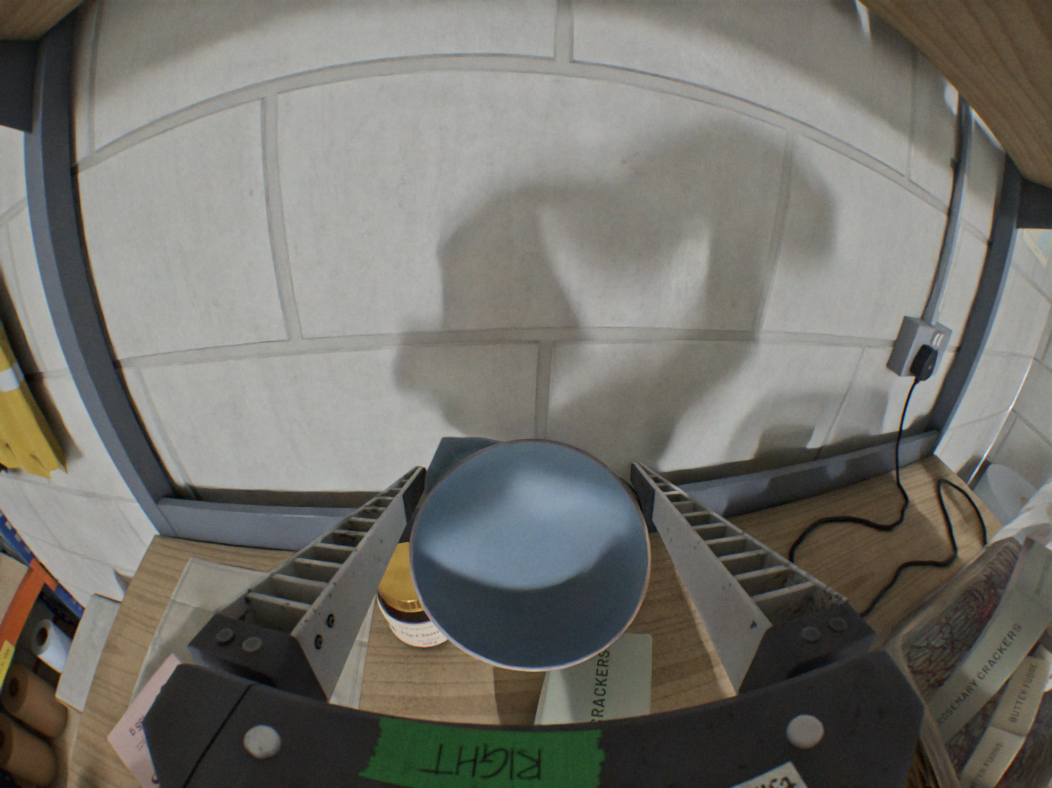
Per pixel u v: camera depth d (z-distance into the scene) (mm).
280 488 395
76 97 122
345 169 247
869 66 216
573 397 384
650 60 229
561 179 277
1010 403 699
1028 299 446
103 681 160
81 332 215
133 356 280
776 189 295
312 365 326
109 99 144
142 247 231
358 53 200
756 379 407
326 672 69
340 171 247
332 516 360
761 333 379
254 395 331
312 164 240
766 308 361
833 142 271
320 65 199
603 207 293
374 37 196
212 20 146
